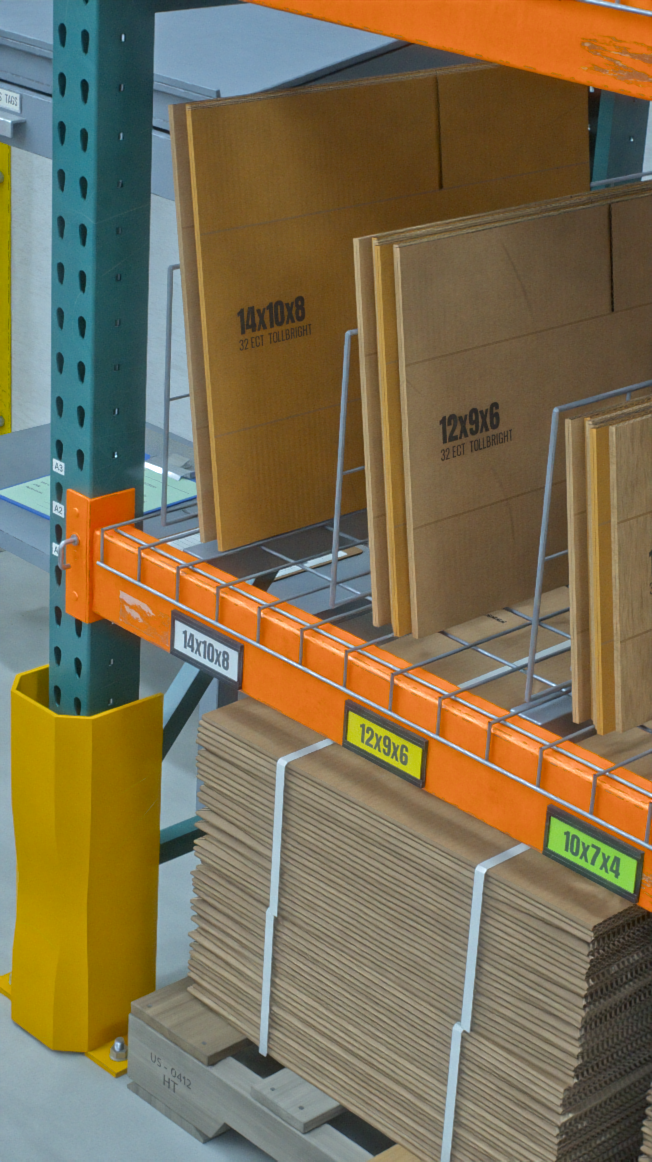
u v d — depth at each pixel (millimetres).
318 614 3385
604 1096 2335
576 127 2771
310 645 2338
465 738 2202
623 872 2086
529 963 2276
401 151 2578
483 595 2377
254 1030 2634
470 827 2358
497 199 2698
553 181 2760
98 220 2434
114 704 2687
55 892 2747
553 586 2452
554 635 2799
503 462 2363
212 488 2512
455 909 2332
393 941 2413
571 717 2220
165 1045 2671
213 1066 2626
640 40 1852
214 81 2960
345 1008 2499
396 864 2383
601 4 1859
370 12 2064
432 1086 2424
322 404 2563
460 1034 2362
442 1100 2416
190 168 2384
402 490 2289
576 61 1905
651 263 2470
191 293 2443
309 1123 2521
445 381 2283
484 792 2201
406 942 2399
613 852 2089
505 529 2383
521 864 2296
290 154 2466
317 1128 2532
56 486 2601
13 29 3221
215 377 2448
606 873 2102
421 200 2613
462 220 2315
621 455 2084
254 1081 2605
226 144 2403
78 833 2682
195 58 3048
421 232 2265
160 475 3846
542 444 2400
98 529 2566
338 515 2329
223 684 3232
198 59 3043
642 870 2072
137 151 2440
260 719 2554
